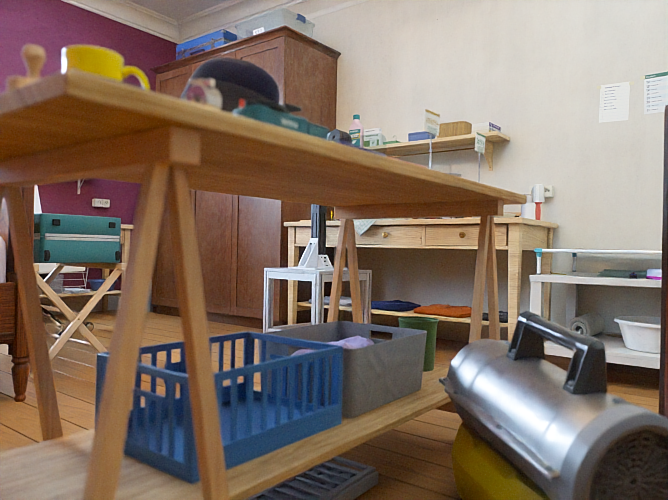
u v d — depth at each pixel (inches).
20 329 77.53
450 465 58.17
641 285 90.07
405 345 54.78
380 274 154.79
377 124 156.10
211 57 165.03
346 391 47.97
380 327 62.47
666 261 57.91
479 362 47.78
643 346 93.38
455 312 118.95
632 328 94.32
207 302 165.15
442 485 53.16
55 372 96.74
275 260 147.54
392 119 153.03
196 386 29.05
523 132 130.46
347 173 41.64
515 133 131.64
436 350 125.35
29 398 80.22
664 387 57.87
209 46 173.01
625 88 117.10
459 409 48.91
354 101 161.19
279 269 115.40
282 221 147.07
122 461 37.55
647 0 114.84
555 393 39.93
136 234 26.34
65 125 26.69
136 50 198.03
